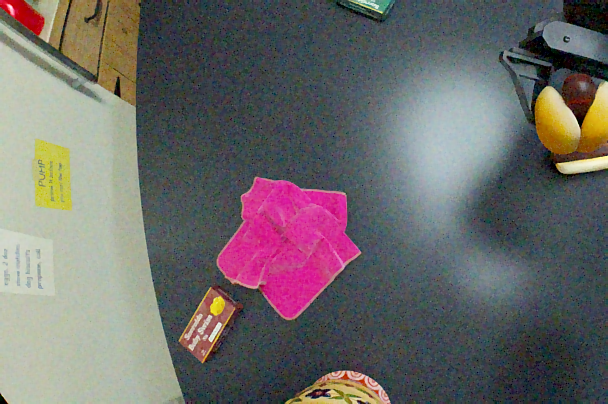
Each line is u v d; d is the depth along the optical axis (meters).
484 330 0.480
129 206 0.651
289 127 0.629
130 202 0.659
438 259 0.531
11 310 0.265
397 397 0.433
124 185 0.659
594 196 0.570
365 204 0.570
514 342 0.470
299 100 0.652
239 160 0.600
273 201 0.537
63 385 0.282
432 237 0.547
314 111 0.643
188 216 0.551
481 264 0.527
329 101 0.652
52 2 0.613
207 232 0.541
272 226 0.543
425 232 0.550
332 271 0.500
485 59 0.690
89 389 0.324
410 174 0.593
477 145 0.615
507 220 0.557
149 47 0.710
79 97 0.589
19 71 0.429
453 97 0.655
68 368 0.310
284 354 0.458
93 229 0.514
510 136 0.621
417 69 0.681
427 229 0.553
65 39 0.648
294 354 0.459
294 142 0.616
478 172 0.594
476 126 0.630
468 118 0.637
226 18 0.740
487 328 0.481
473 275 0.519
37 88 0.469
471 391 0.436
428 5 0.748
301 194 0.562
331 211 0.558
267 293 0.500
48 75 0.506
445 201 0.573
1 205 0.322
